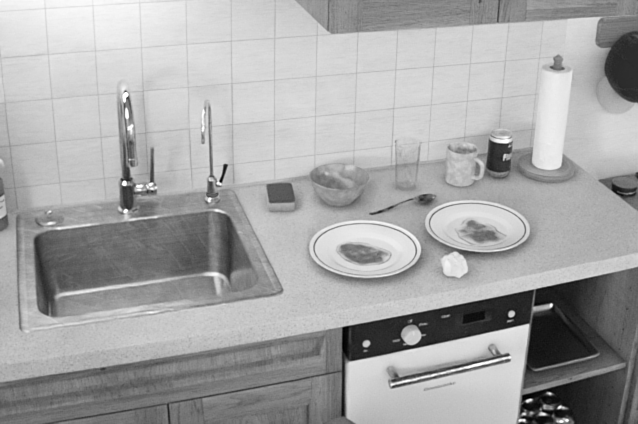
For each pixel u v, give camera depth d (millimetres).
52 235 2040
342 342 1959
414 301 1917
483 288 1986
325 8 1968
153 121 2177
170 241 2172
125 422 1762
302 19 2257
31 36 1985
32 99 2031
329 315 1837
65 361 1619
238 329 1757
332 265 1979
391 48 2389
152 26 2101
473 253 2104
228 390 1842
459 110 2542
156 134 2191
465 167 2404
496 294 2008
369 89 2401
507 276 2019
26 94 2021
